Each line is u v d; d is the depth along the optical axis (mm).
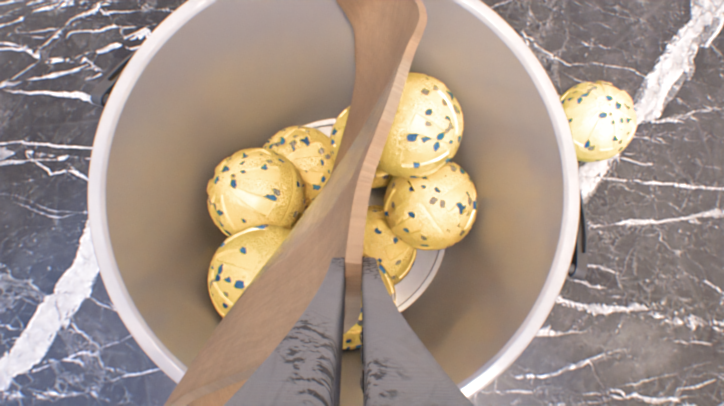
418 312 470
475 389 280
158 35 298
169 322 303
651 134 559
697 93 567
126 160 309
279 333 177
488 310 342
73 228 522
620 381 526
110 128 290
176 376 275
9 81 538
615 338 531
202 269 401
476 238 437
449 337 359
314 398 67
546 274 294
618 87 564
